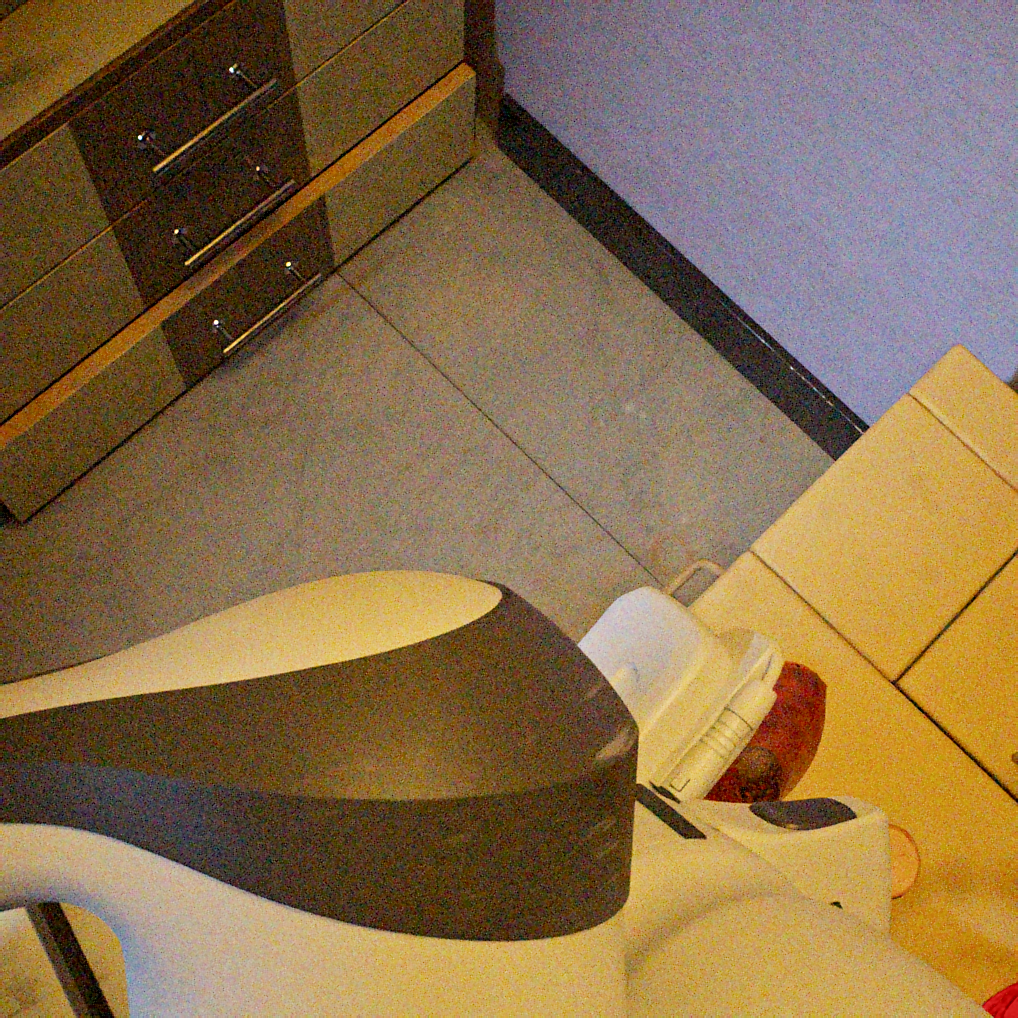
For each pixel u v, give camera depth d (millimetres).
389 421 1672
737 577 1076
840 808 456
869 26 1175
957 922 1023
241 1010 265
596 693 294
